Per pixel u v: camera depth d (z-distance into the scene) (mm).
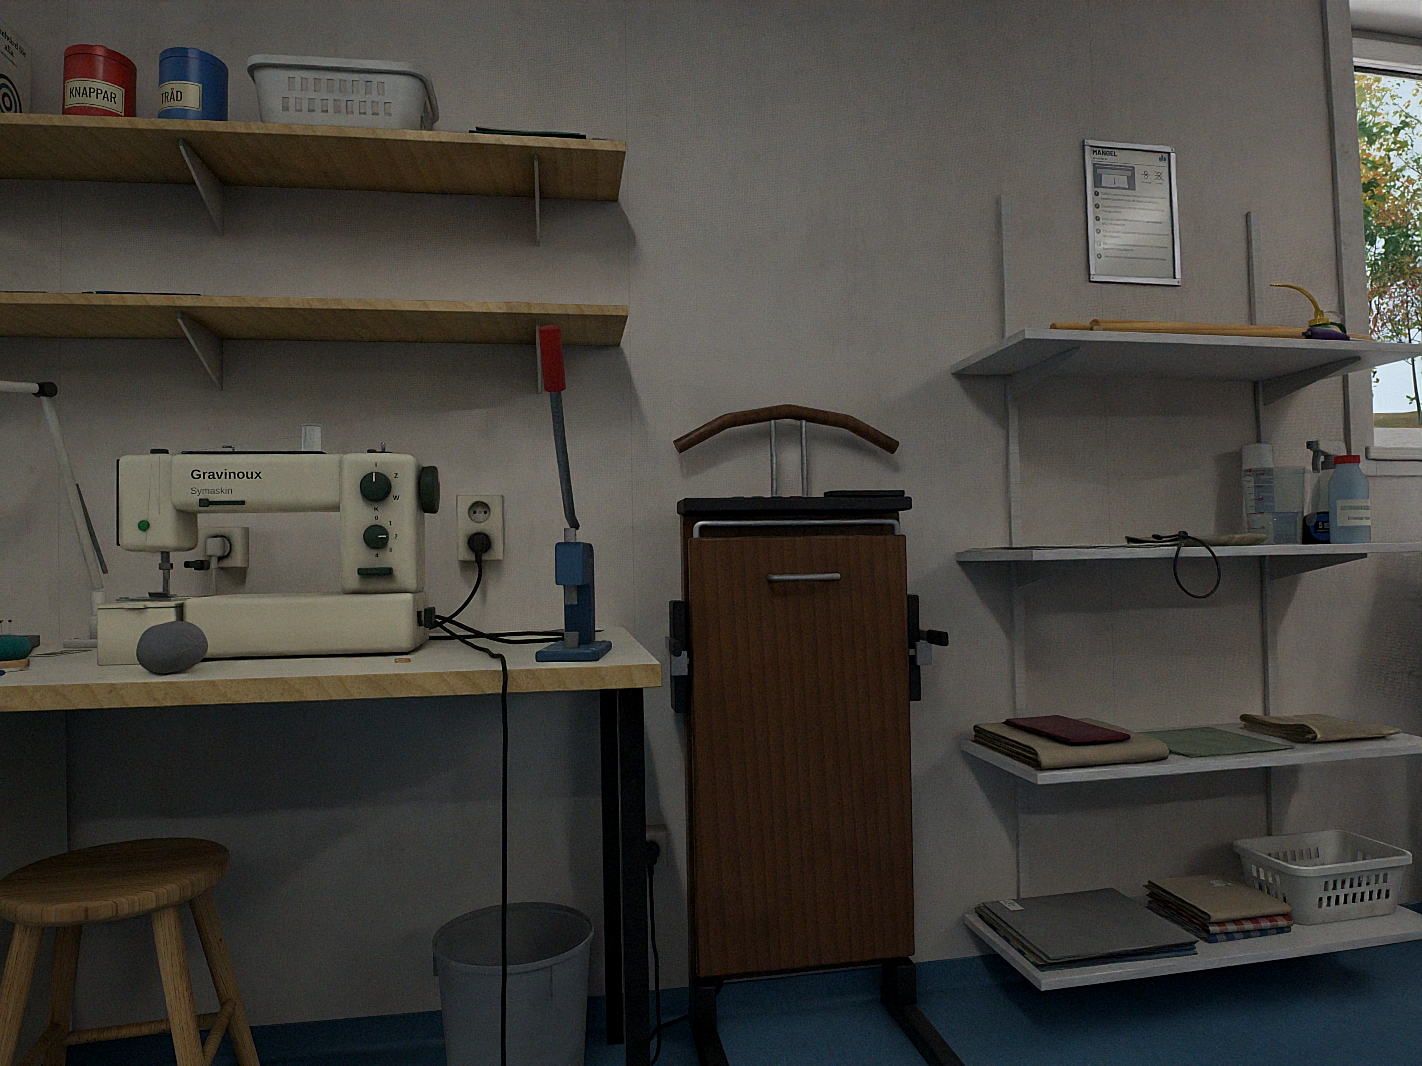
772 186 1768
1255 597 1932
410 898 1611
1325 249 1991
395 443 1630
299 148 1453
